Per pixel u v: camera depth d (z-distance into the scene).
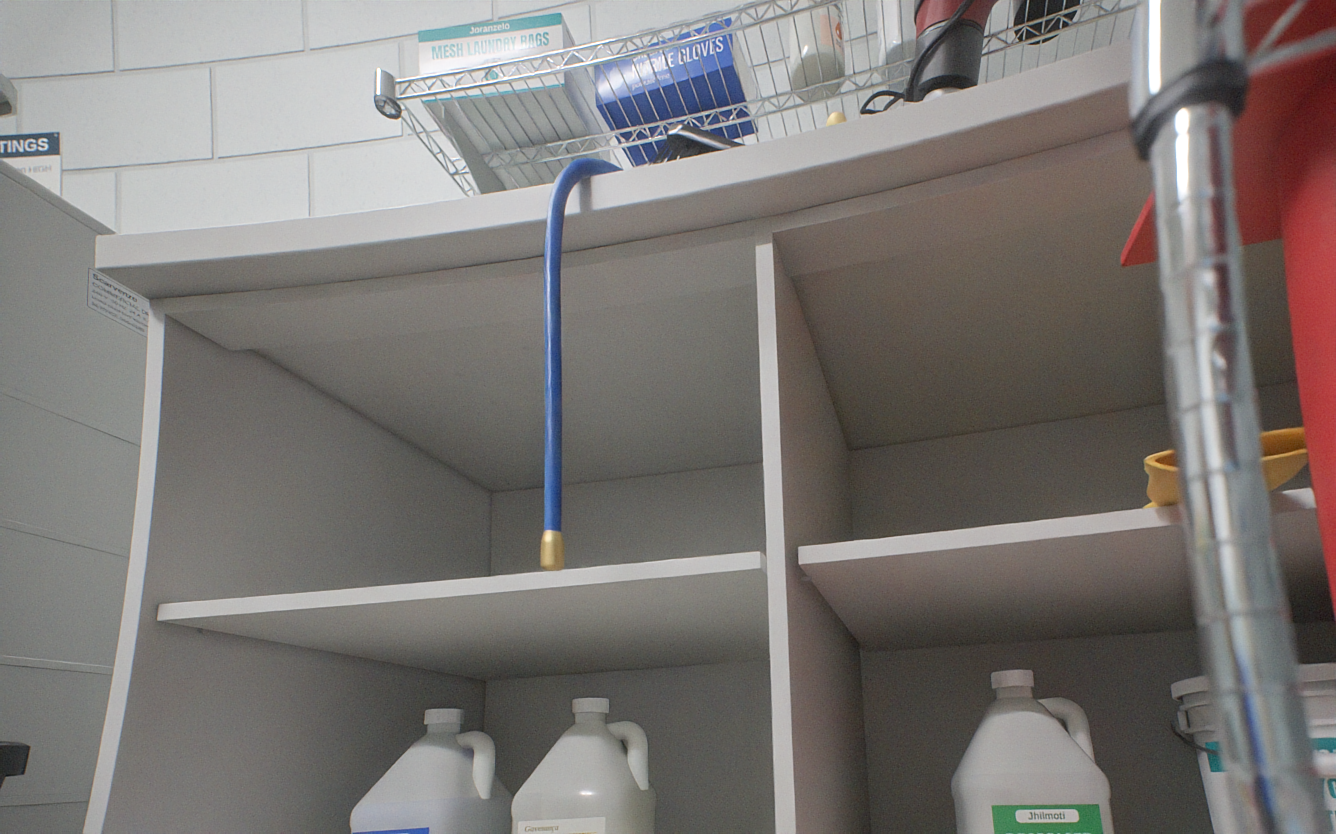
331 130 1.747
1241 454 0.280
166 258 0.901
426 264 0.881
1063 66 0.721
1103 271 0.933
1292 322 0.537
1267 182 0.593
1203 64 0.309
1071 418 1.287
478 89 1.369
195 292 0.942
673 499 1.419
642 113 1.388
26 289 1.172
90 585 1.185
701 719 1.328
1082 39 1.419
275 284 0.922
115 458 1.234
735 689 1.325
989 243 0.871
